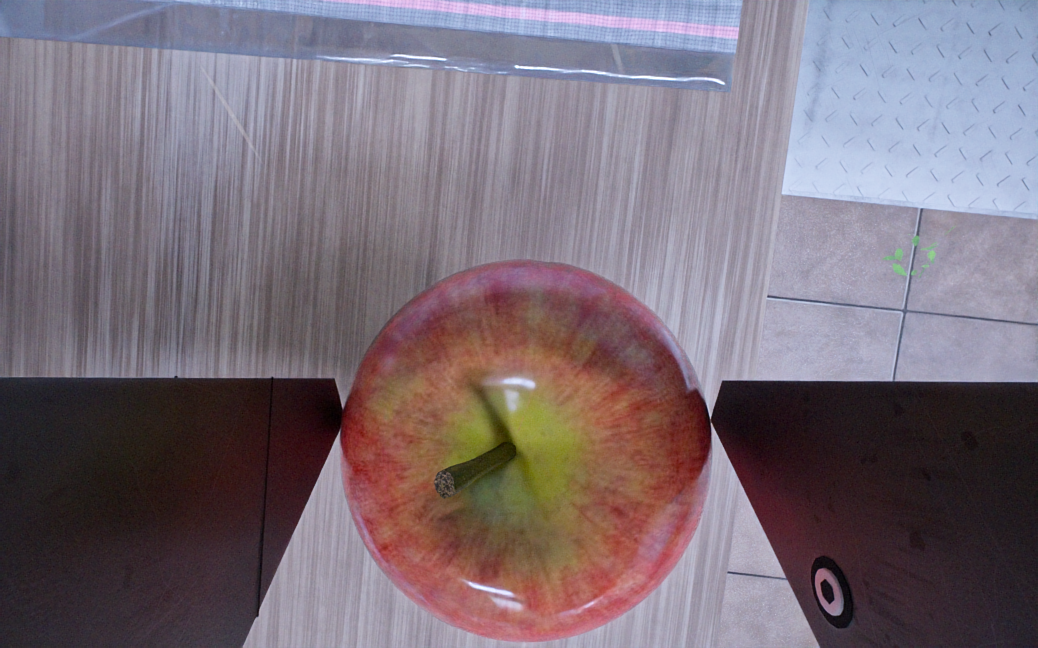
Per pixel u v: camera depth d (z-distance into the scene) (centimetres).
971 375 101.2
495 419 8.7
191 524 5.5
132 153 19.0
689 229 18.5
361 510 8.7
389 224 18.9
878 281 100.4
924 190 98.4
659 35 17.9
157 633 5.0
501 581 7.8
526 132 18.5
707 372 18.9
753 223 18.5
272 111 18.7
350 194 18.8
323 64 18.5
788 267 100.7
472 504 8.3
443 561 7.9
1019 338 100.3
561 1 17.9
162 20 18.5
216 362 19.5
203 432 5.7
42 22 18.7
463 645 20.0
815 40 94.4
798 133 97.5
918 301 100.4
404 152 18.6
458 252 18.9
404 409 8.3
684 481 8.1
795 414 7.2
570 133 18.4
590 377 8.0
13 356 19.7
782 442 7.5
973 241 99.2
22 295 19.5
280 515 7.6
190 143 18.9
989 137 96.2
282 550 7.7
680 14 17.8
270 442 7.3
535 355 8.1
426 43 18.3
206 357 19.5
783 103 18.1
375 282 19.1
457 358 8.2
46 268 19.4
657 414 8.0
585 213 18.6
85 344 19.6
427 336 8.5
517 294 8.6
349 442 8.9
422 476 8.2
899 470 5.2
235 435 6.4
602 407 8.0
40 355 19.7
